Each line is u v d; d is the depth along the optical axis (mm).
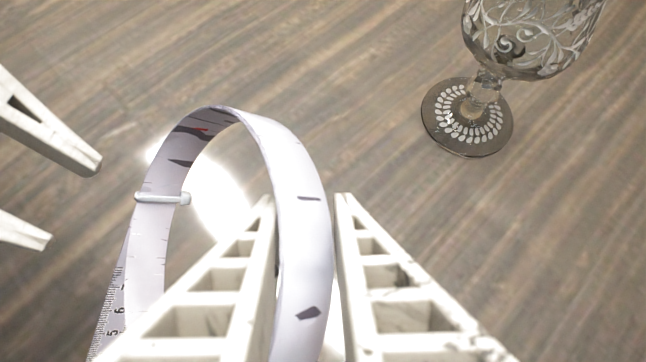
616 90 303
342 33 310
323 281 91
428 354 53
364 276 69
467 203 264
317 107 285
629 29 326
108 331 162
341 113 284
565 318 240
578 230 260
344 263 74
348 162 271
